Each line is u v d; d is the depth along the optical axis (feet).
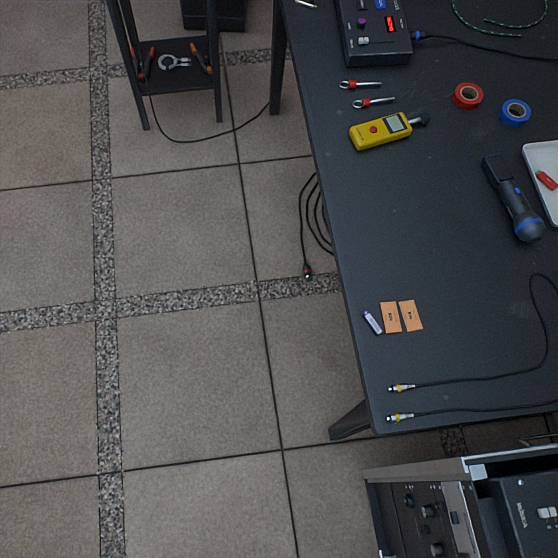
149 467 5.317
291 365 5.672
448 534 2.993
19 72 7.284
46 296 6.006
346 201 3.595
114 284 6.063
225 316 5.892
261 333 5.812
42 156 6.743
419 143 3.773
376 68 4.044
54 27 7.602
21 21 7.654
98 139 6.841
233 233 6.292
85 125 6.925
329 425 5.428
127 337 5.810
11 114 7.007
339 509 5.121
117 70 7.288
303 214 6.381
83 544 5.026
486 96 3.929
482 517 2.551
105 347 5.767
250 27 7.566
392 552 4.456
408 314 3.276
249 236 6.283
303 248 6.168
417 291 3.338
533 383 3.108
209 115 6.967
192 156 6.720
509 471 3.745
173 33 7.537
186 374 5.645
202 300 5.971
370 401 3.077
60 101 7.082
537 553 2.377
